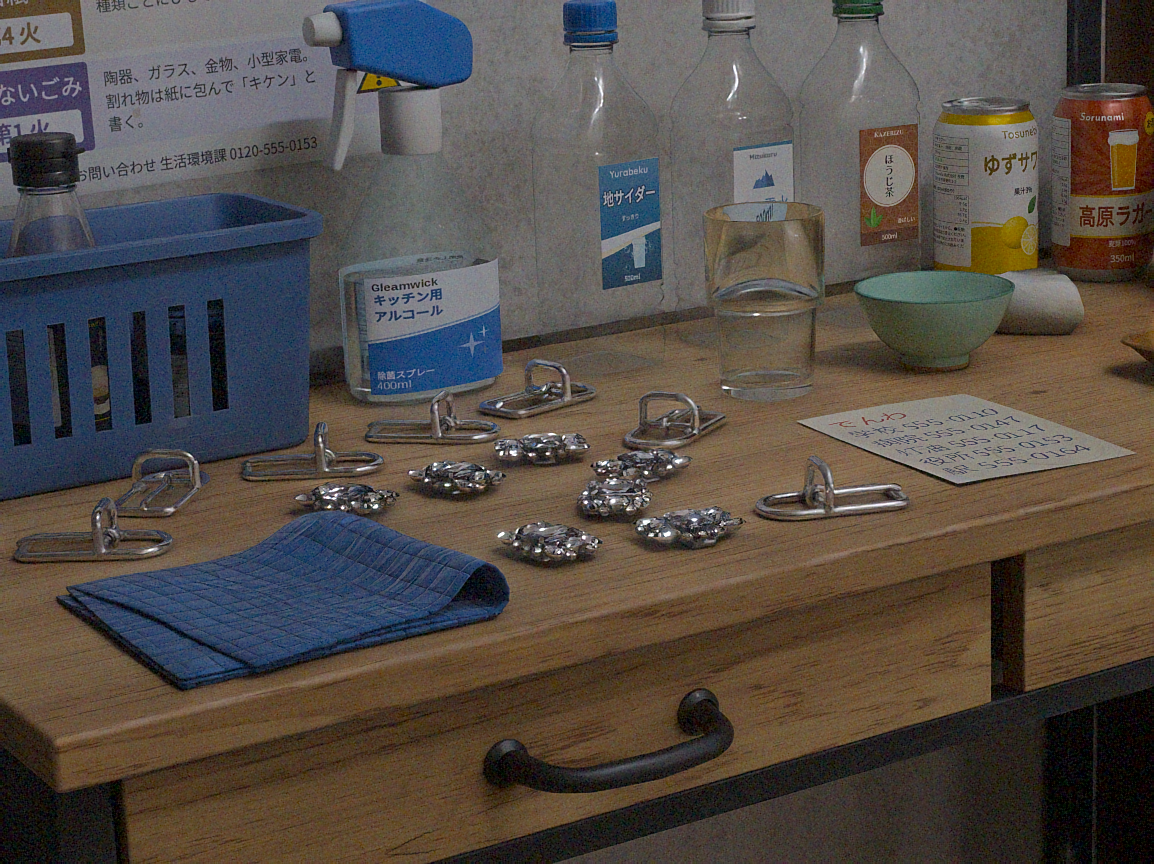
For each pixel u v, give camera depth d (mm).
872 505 1173
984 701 1196
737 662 1113
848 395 1392
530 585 1091
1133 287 1639
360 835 1027
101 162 1383
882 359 1472
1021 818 1883
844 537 1140
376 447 1326
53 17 1353
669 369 1469
